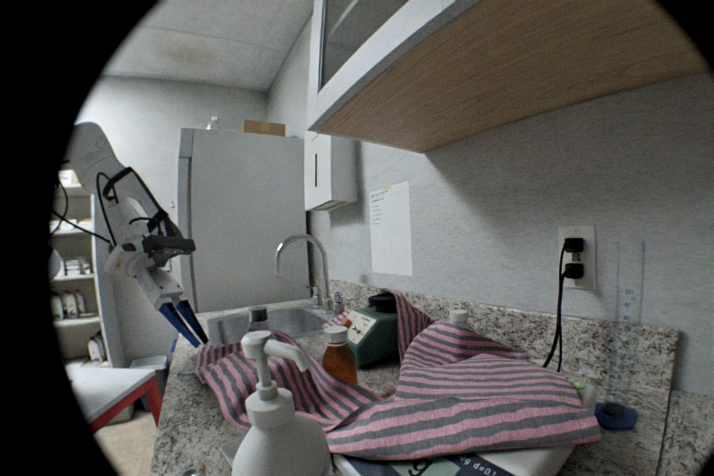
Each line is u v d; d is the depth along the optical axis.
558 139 0.463
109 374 0.546
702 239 0.300
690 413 0.257
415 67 0.341
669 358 0.323
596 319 0.423
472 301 0.656
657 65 0.270
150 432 1.306
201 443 0.274
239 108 2.102
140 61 1.367
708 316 0.295
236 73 1.853
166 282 0.466
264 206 1.256
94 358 1.257
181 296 0.487
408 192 0.804
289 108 1.697
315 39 0.498
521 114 0.486
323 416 0.355
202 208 1.070
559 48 0.280
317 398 0.384
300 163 1.362
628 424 0.269
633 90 0.346
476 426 0.217
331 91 0.438
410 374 0.318
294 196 1.351
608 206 0.409
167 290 0.454
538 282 0.523
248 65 1.787
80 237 1.358
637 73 0.300
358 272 1.064
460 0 0.220
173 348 1.621
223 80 1.903
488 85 0.387
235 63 1.724
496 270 0.599
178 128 1.792
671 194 0.329
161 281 0.454
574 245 0.425
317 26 0.491
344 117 0.487
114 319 1.482
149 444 1.197
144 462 1.046
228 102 2.034
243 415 0.300
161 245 0.427
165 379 1.613
